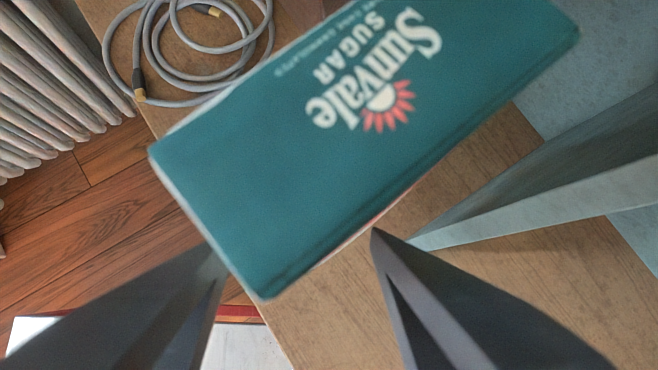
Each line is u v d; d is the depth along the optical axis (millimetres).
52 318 548
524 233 433
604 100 373
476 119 77
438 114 76
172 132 75
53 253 1081
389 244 114
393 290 113
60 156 1154
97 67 849
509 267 422
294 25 481
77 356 64
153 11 458
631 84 343
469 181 445
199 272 99
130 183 1149
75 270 1074
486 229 252
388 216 426
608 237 440
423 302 88
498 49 80
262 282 68
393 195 73
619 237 441
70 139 1003
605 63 353
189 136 75
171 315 83
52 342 67
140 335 70
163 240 1114
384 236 121
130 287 87
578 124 408
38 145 943
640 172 138
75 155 1158
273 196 72
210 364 548
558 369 60
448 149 76
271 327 387
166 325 81
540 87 429
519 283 418
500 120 469
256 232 70
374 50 79
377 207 73
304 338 386
